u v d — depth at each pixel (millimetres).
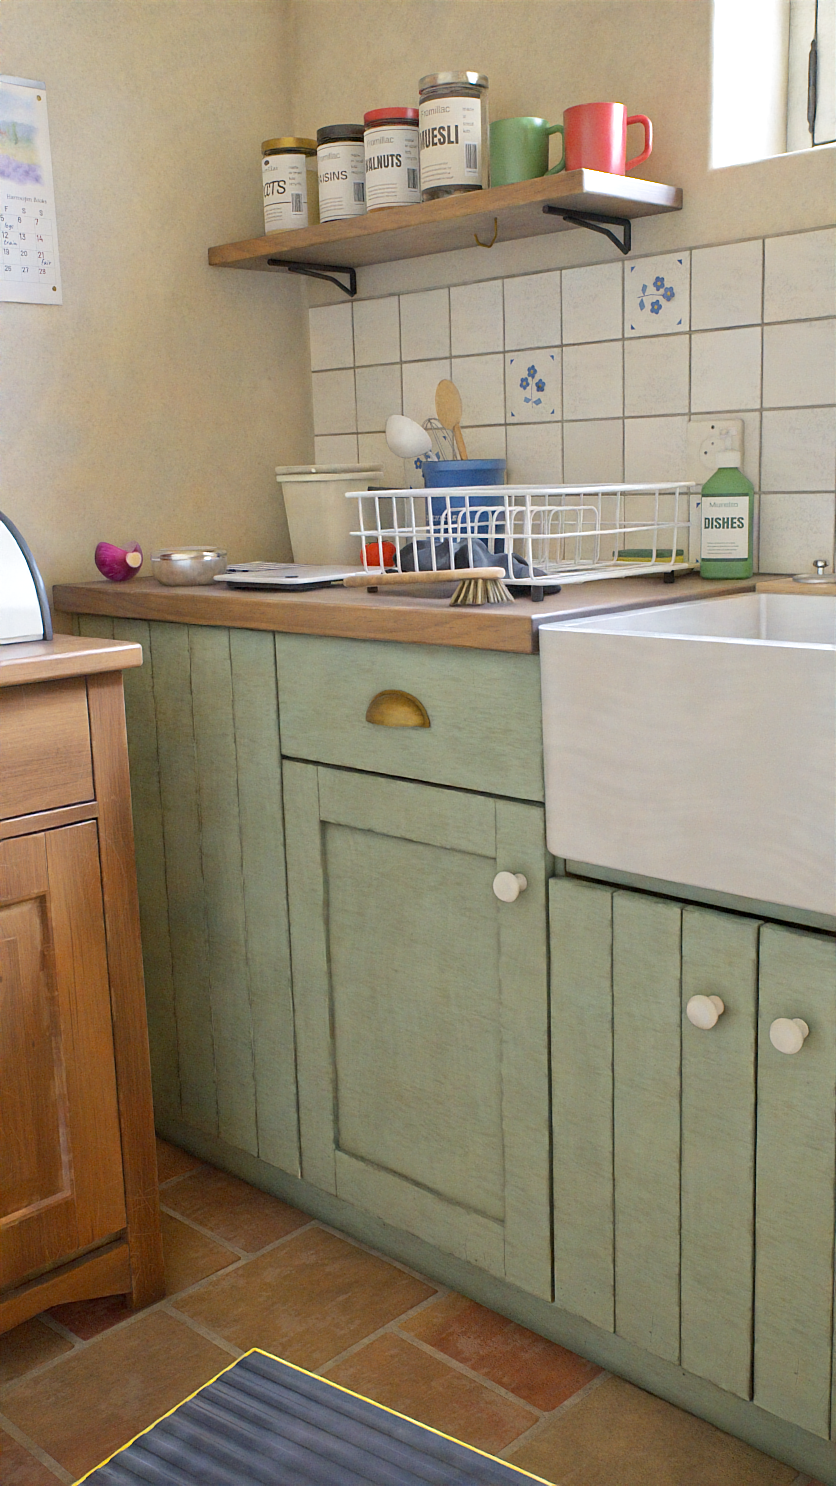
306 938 1843
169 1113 2145
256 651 1820
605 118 1779
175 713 1967
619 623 1511
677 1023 1441
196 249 2225
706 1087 1428
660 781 1357
